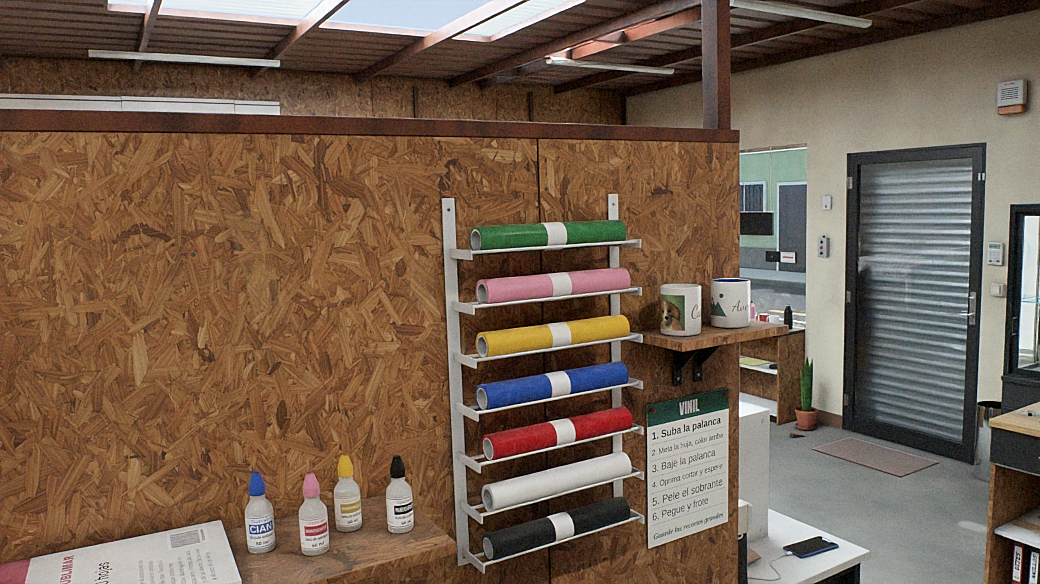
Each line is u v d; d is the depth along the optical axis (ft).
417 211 4.155
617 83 23.753
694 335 4.800
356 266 4.002
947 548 12.301
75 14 13.358
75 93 17.183
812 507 14.200
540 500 4.421
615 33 16.273
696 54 18.331
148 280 3.487
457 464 4.394
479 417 4.465
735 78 20.989
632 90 24.622
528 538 4.390
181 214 3.537
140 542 3.431
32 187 3.216
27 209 3.213
